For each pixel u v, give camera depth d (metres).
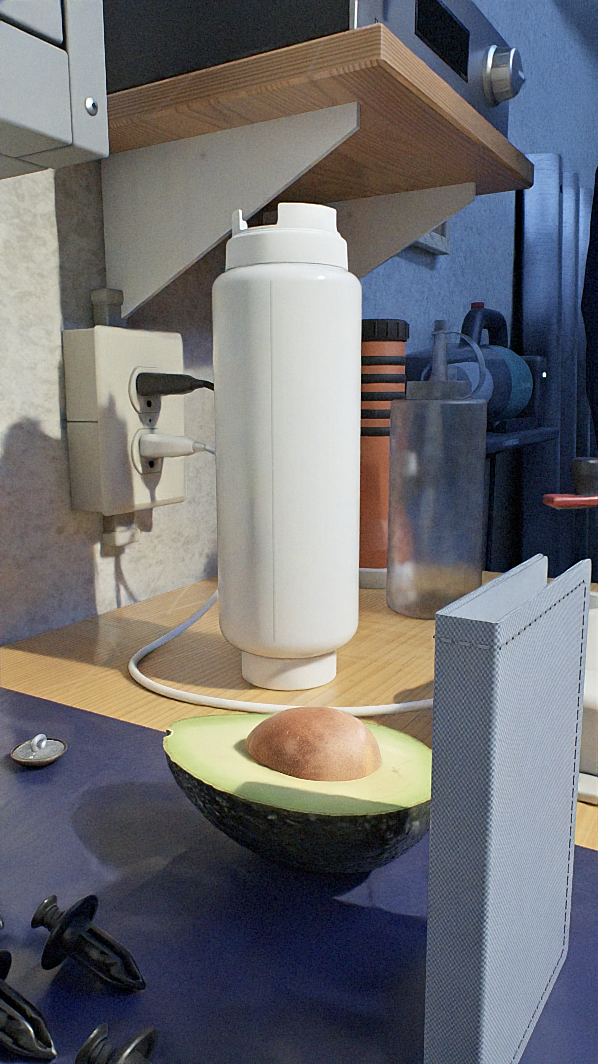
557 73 1.410
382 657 0.448
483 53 0.525
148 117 0.439
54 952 0.201
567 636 0.176
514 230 1.274
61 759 0.322
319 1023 0.186
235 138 0.455
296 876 0.243
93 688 0.403
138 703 0.383
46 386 0.489
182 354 0.541
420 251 0.961
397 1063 0.175
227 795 0.228
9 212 0.455
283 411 0.361
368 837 0.216
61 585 0.514
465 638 0.139
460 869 0.146
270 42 0.410
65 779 0.305
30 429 0.481
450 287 1.056
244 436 0.369
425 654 0.453
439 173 0.552
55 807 0.284
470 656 0.139
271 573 0.375
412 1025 0.185
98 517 0.537
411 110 0.429
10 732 0.348
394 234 0.611
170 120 0.442
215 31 0.426
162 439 0.501
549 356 1.311
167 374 0.492
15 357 0.468
